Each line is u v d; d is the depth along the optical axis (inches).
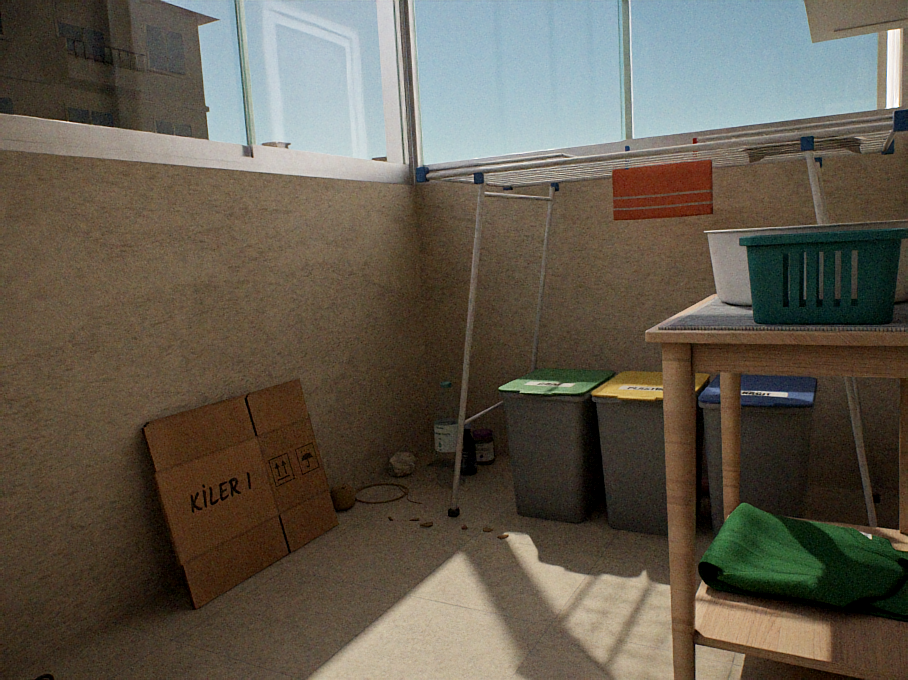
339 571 65.79
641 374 77.80
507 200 93.39
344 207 85.70
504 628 54.48
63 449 55.11
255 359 72.98
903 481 53.70
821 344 35.75
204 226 67.03
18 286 52.01
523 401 73.71
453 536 72.21
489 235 95.27
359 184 88.30
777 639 41.27
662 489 68.51
